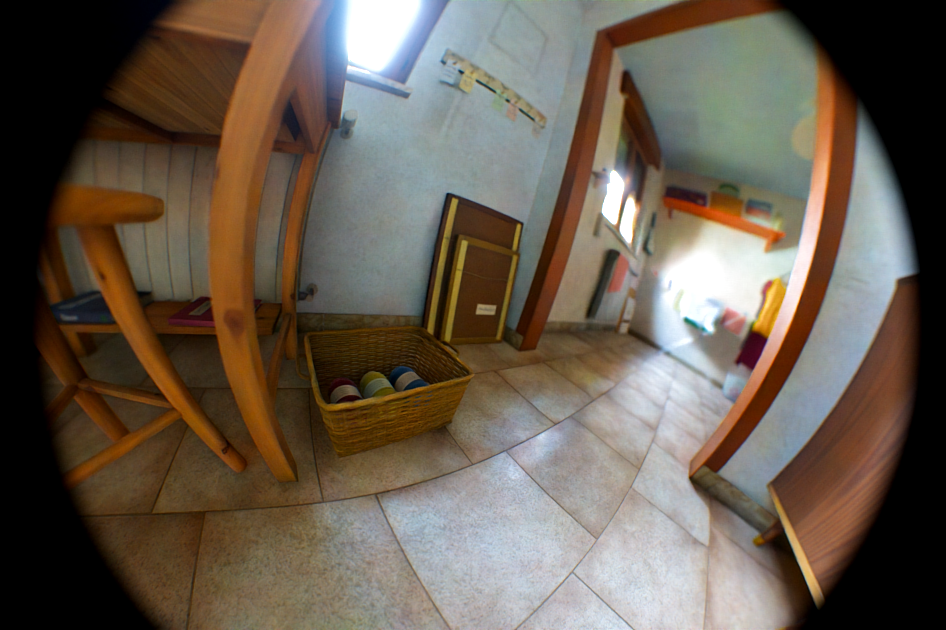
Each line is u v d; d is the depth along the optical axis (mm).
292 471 238
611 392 953
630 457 534
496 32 444
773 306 985
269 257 444
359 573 158
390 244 776
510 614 141
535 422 644
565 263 1045
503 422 614
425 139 639
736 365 1467
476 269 947
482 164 813
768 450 228
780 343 250
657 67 669
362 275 764
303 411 405
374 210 681
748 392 343
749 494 232
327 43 99
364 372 577
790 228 777
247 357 157
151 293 199
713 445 401
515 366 971
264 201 367
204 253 296
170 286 242
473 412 624
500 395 740
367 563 178
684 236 2013
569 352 1328
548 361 1113
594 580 188
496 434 560
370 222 694
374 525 245
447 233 840
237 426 263
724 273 1602
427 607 139
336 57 128
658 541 241
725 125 732
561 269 1045
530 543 273
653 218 2129
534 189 1019
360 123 484
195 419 125
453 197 801
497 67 565
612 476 456
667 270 2288
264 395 193
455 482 389
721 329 1670
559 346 1381
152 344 76
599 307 1767
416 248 843
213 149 198
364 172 591
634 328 2734
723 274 1615
